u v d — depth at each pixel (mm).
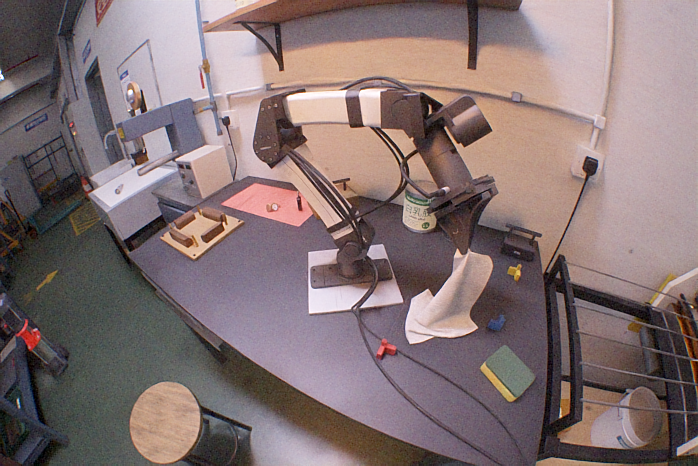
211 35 826
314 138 929
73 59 1697
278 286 621
